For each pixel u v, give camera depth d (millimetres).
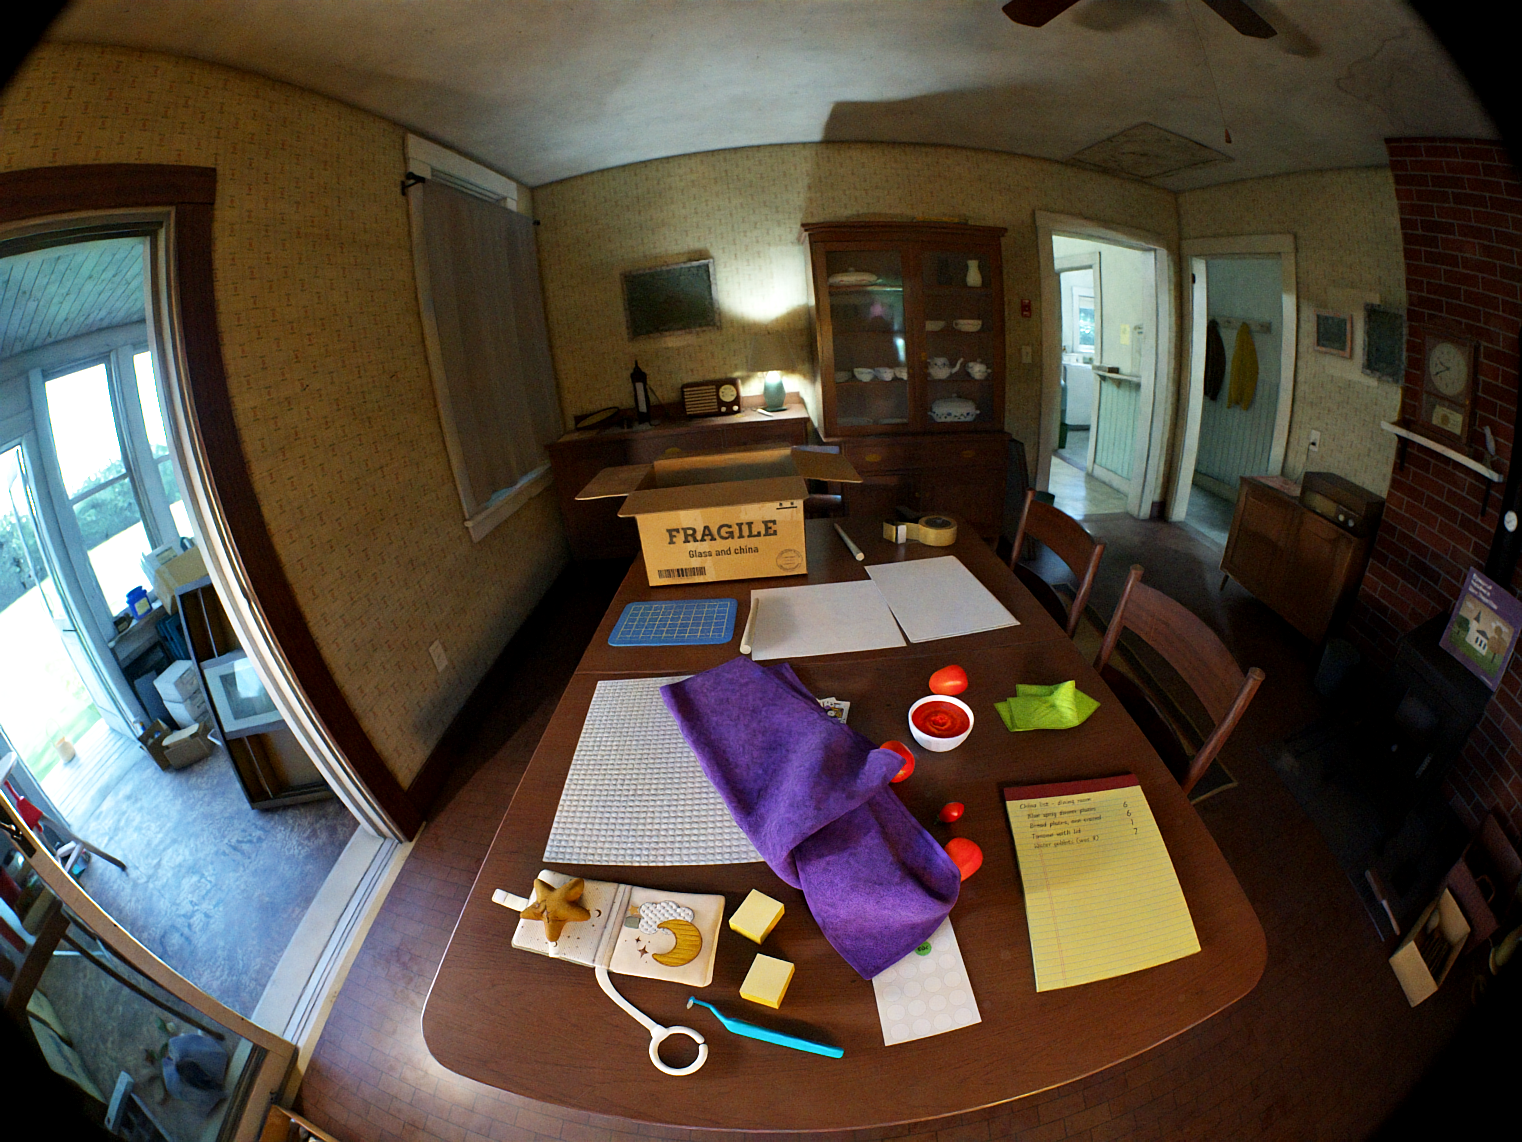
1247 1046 304
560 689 2085
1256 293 2287
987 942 391
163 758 1342
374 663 1329
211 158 488
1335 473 1348
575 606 2781
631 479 1272
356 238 1151
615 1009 367
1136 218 2155
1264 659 1481
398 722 1396
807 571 1228
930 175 2257
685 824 608
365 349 1299
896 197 2341
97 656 1176
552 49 1030
